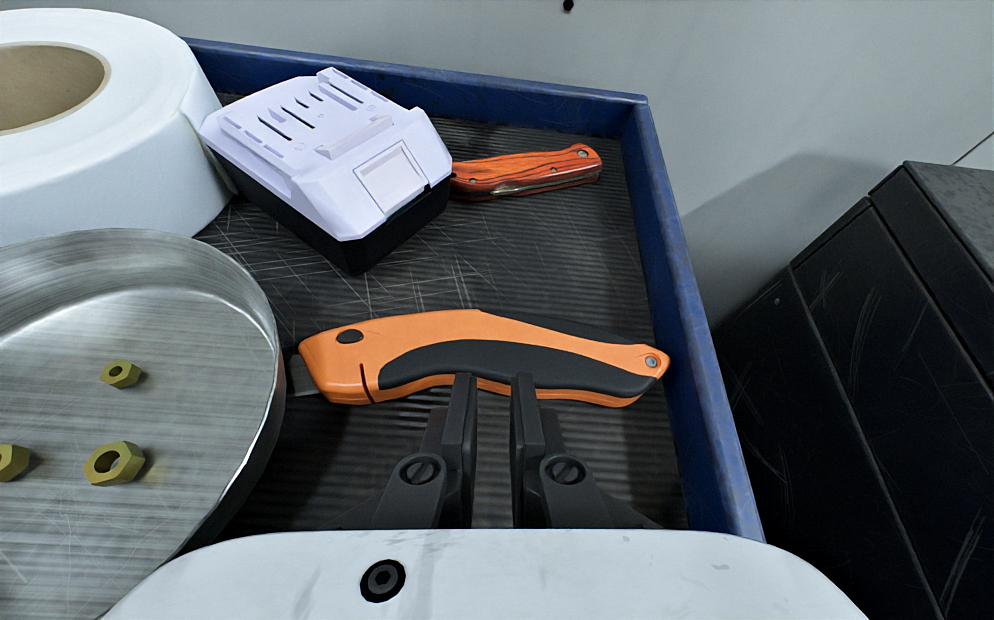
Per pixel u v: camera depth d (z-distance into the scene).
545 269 0.221
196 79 0.196
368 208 0.173
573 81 0.319
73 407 0.146
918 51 0.290
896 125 0.338
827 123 0.339
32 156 0.156
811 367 0.365
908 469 0.277
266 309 0.145
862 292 0.322
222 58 0.256
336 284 0.202
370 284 0.204
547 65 0.309
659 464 0.170
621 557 0.053
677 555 0.054
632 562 0.053
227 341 0.165
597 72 0.312
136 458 0.133
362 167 0.170
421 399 0.175
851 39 0.285
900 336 0.290
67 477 0.134
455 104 0.276
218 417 0.149
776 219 0.436
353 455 0.160
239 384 0.156
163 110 0.179
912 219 0.289
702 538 0.057
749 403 0.443
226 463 0.141
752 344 0.447
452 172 0.233
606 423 0.177
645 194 0.233
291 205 0.178
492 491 0.158
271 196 0.187
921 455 0.270
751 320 0.452
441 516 0.089
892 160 0.367
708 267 0.511
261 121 0.182
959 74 0.302
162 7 0.287
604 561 0.053
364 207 0.171
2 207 0.150
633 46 0.295
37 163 0.155
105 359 0.156
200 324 0.168
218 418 0.149
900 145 0.354
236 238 0.211
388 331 0.168
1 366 0.151
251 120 0.176
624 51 0.298
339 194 0.165
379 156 0.175
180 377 0.155
